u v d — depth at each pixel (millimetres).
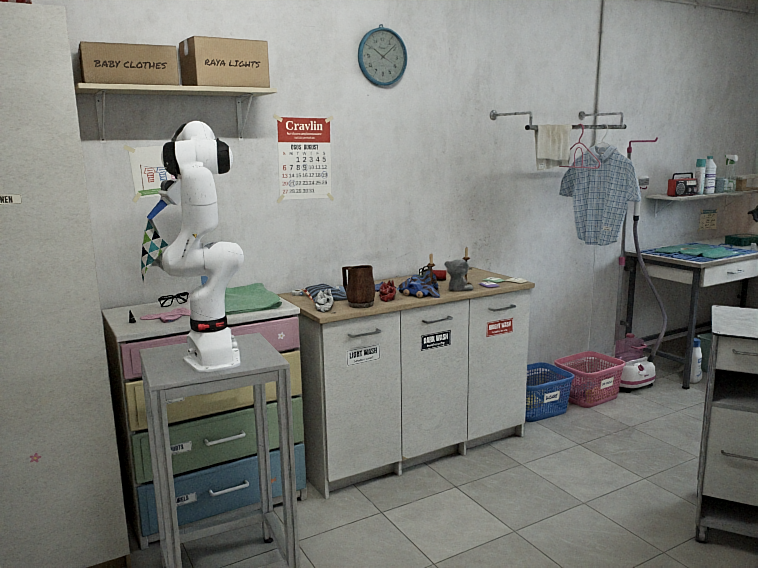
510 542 2522
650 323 4554
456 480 2989
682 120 4319
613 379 3810
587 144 3921
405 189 3331
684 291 4683
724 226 4779
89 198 2593
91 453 2225
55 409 2140
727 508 2523
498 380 3219
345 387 2773
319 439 2826
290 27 2872
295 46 2900
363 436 2869
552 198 3859
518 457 3194
